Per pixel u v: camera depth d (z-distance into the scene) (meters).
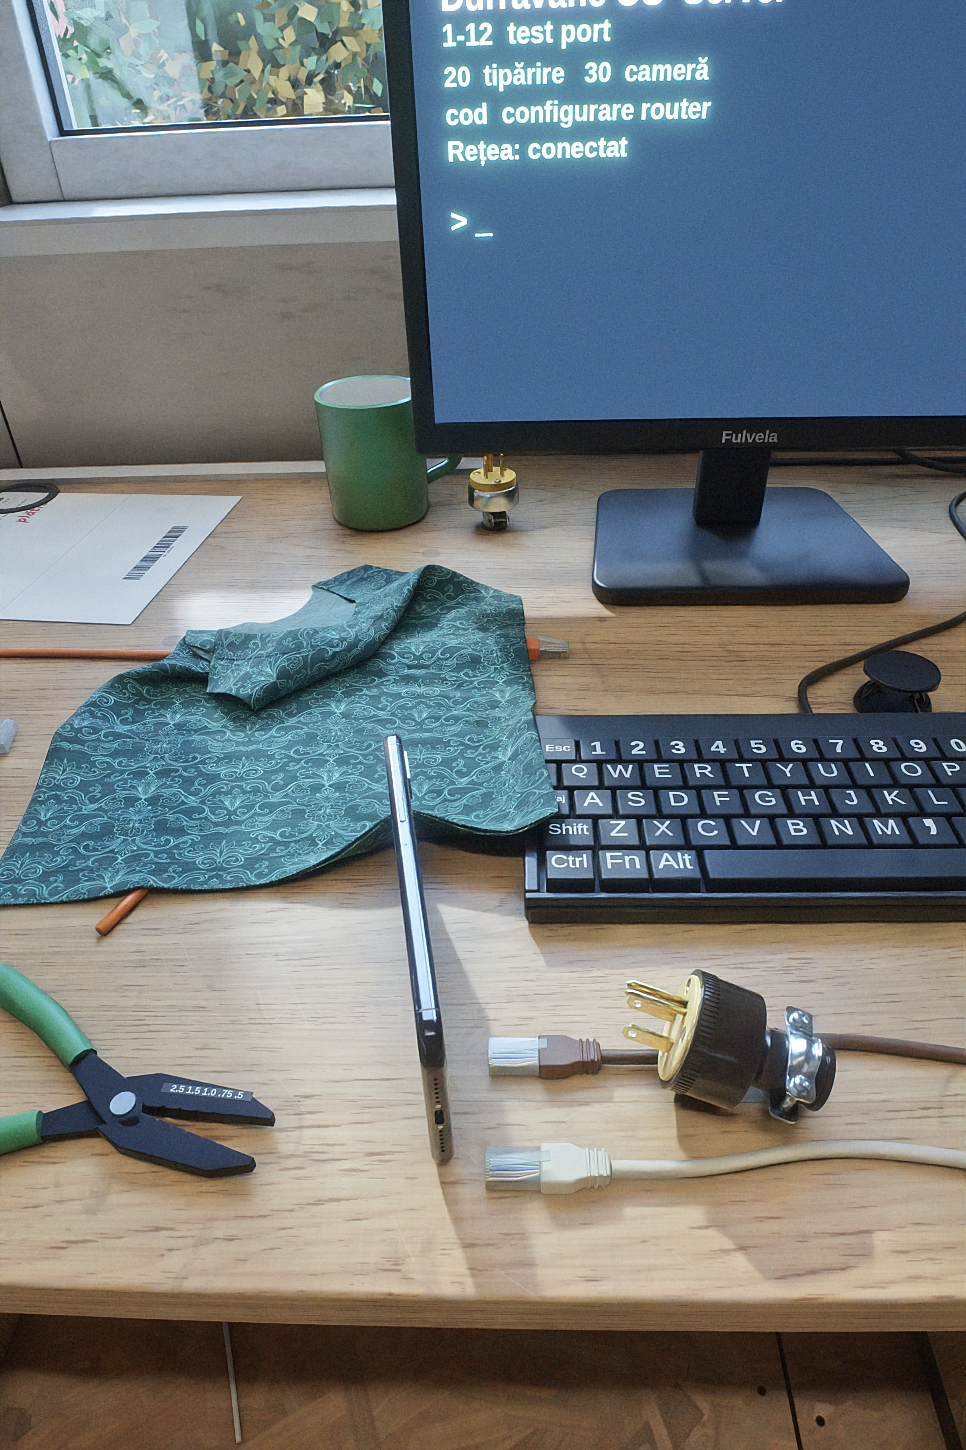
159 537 0.676
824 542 0.611
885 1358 0.863
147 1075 0.305
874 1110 0.296
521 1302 0.254
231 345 0.755
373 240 0.703
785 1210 0.271
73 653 0.538
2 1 0.708
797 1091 0.272
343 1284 0.258
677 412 0.565
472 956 0.353
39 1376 0.870
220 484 0.760
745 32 0.446
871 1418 0.823
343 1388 0.858
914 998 0.330
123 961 0.355
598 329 0.536
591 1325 0.264
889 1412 0.827
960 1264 0.256
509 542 0.652
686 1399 0.842
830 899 0.350
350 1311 0.262
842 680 0.498
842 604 0.566
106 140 0.768
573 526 0.671
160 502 0.731
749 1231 0.266
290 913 0.373
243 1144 0.293
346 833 0.408
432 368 0.553
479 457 0.793
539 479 0.747
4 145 0.772
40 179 0.788
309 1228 0.271
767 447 0.578
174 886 0.379
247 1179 0.284
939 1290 0.251
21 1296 0.264
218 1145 0.284
